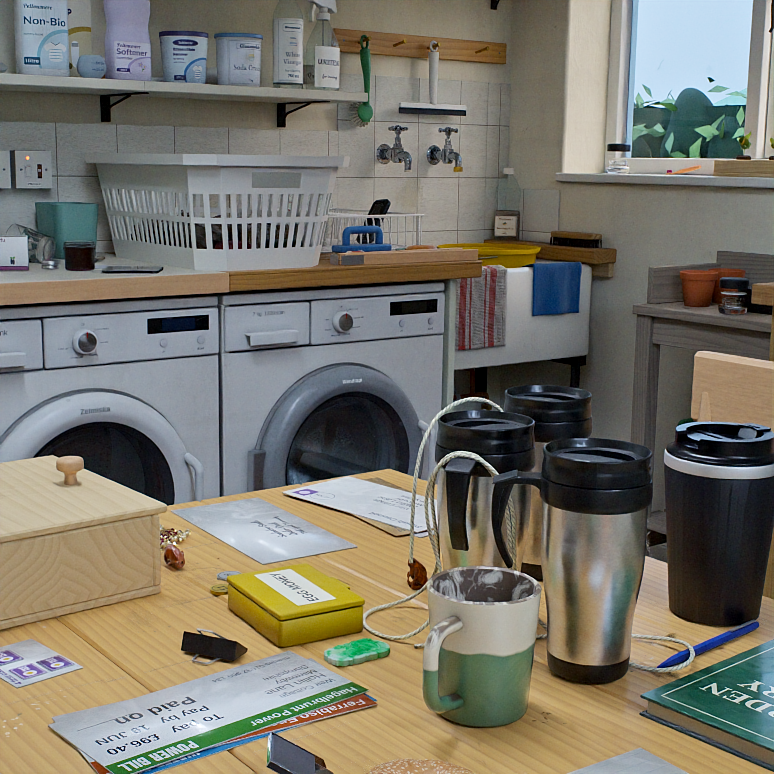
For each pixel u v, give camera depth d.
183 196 2.590
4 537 1.038
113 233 3.075
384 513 1.397
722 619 1.078
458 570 0.927
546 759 0.837
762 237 3.092
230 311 2.627
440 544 1.074
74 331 2.427
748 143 3.140
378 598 1.140
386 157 3.502
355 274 2.773
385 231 3.568
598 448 0.986
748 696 0.903
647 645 1.038
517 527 1.045
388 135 3.523
